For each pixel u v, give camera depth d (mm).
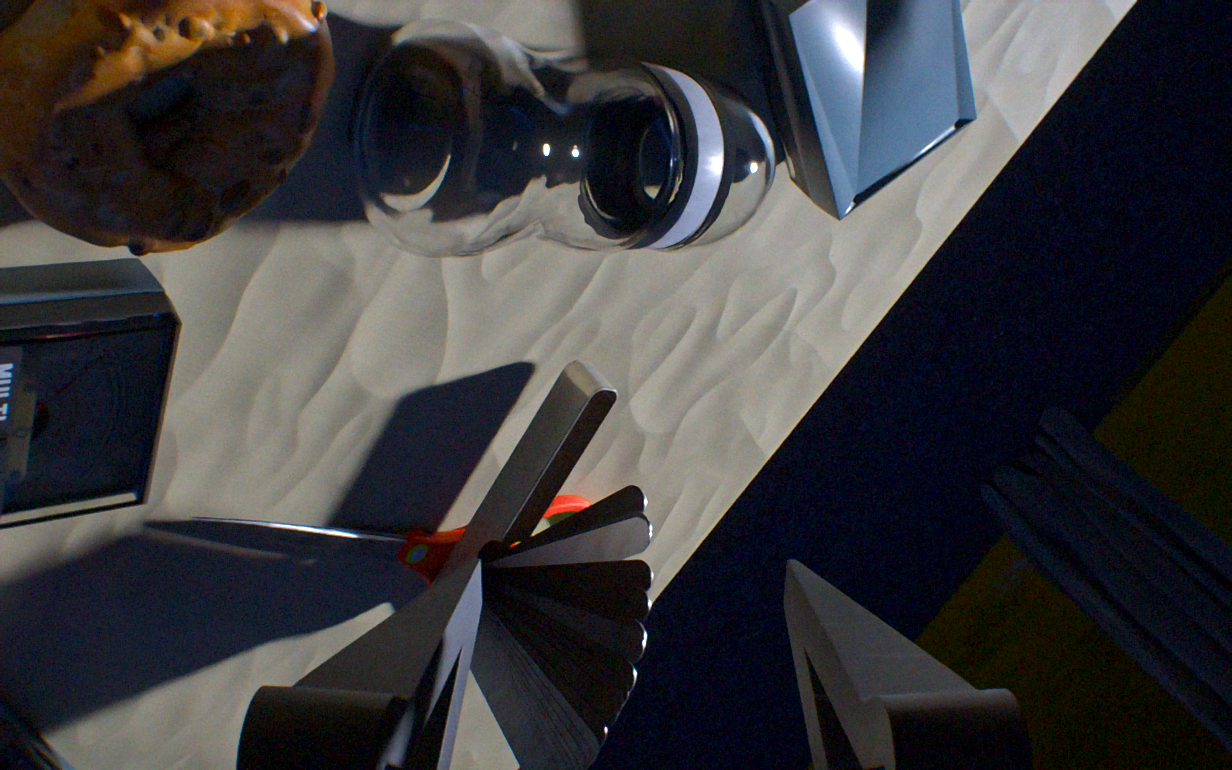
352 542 579
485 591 606
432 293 533
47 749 546
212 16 388
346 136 472
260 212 470
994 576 3194
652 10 513
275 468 540
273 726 224
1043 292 2591
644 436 657
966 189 686
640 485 677
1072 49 669
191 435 508
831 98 544
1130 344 2907
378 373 541
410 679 248
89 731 566
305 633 604
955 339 2515
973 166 679
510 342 571
